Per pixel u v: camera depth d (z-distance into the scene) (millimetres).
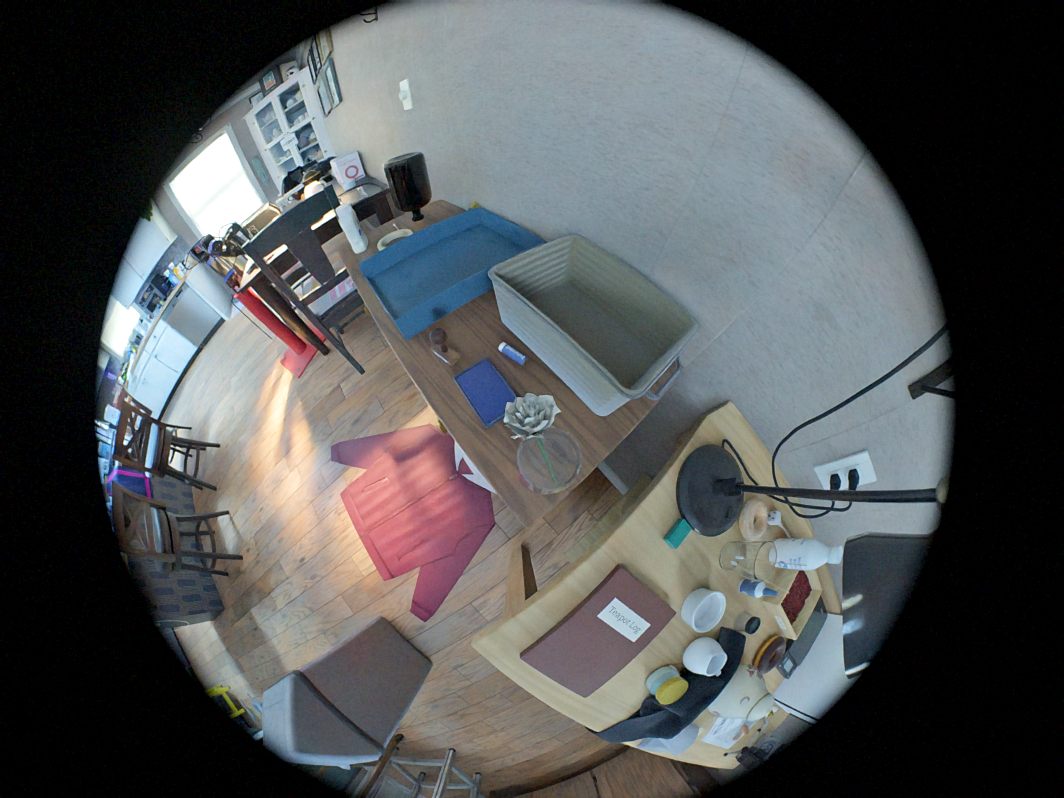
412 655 680
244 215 1108
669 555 313
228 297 1559
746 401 323
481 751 448
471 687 675
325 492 1001
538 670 231
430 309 377
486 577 918
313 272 658
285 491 972
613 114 167
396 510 1001
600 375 266
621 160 225
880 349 80
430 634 787
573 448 335
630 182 246
